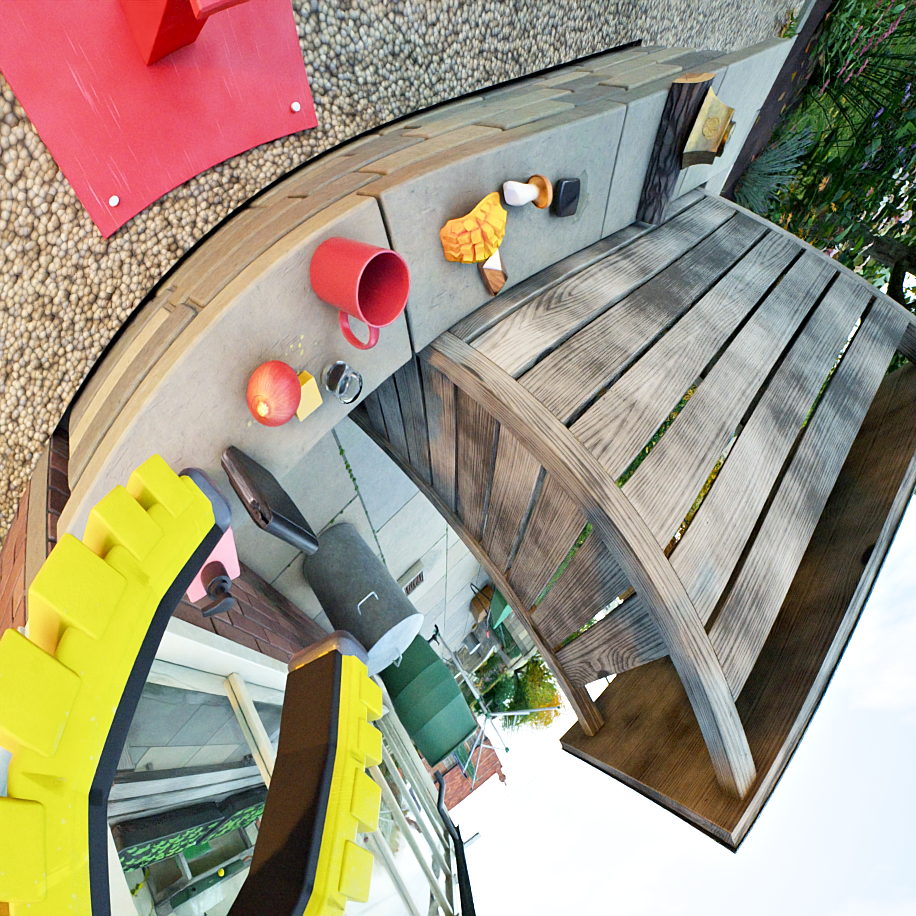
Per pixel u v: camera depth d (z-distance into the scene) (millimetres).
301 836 61
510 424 387
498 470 520
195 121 175
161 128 163
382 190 193
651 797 367
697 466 206
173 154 214
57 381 450
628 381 261
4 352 320
